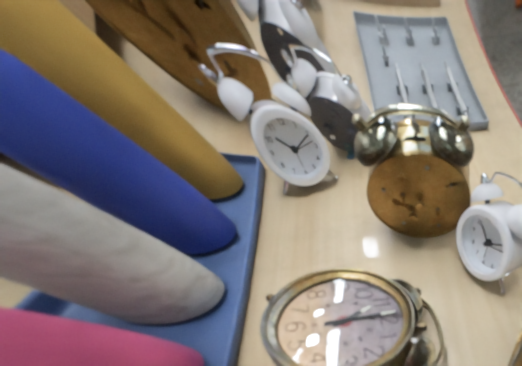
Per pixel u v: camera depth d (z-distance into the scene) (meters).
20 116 0.271
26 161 0.288
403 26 0.653
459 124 0.269
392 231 0.375
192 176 0.363
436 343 0.297
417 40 0.640
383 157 0.271
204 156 0.362
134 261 0.258
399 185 0.305
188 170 0.360
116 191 0.294
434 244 0.366
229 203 0.385
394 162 0.282
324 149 0.383
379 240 0.367
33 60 0.322
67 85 0.327
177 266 0.276
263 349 0.289
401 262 0.350
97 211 0.255
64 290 0.261
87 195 0.299
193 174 0.362
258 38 0.582
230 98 0.339
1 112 0.270
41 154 0.281
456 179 0.302
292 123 0.369
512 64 2.636
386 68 0.585
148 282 0.266
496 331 0.305
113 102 0.330
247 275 0.323
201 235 0.327
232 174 0.385
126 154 0.290
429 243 0.367
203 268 0.300
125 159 0.290
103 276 0.255
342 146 0.444
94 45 0.325
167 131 0.344
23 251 0.241
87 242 0.246
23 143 0.278
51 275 0.251
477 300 0.325
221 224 0.338
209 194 0.376
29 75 0.274
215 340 0.289
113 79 0.327
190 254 0.341
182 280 0.278
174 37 0.427
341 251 0.356
